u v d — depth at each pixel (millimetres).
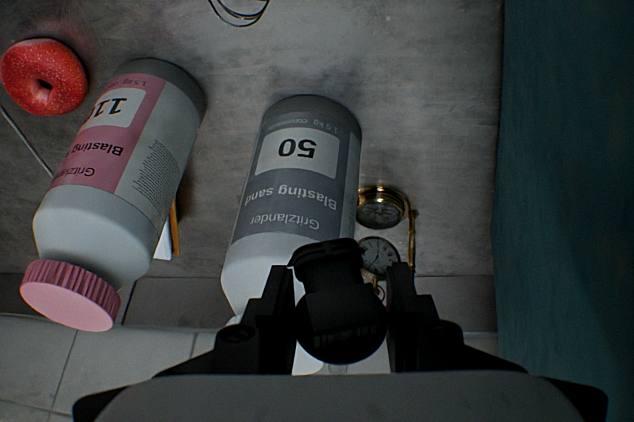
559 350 212
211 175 527
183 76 413
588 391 111
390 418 86
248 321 154
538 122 249
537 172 261
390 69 394
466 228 546
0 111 481
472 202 510
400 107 424
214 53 402
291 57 397
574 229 190
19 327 737
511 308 367
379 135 454
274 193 360
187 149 407
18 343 717
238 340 134
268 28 377
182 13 373
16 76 404
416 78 398
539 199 259
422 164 476
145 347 669
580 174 178
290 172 370
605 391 144
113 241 321
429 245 580
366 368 589
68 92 417
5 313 746
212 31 384
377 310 157
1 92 458
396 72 396
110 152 343
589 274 169
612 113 137
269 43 388
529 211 289
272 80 418
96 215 315
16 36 400
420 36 365
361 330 157
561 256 212
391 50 379
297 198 356
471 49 367
